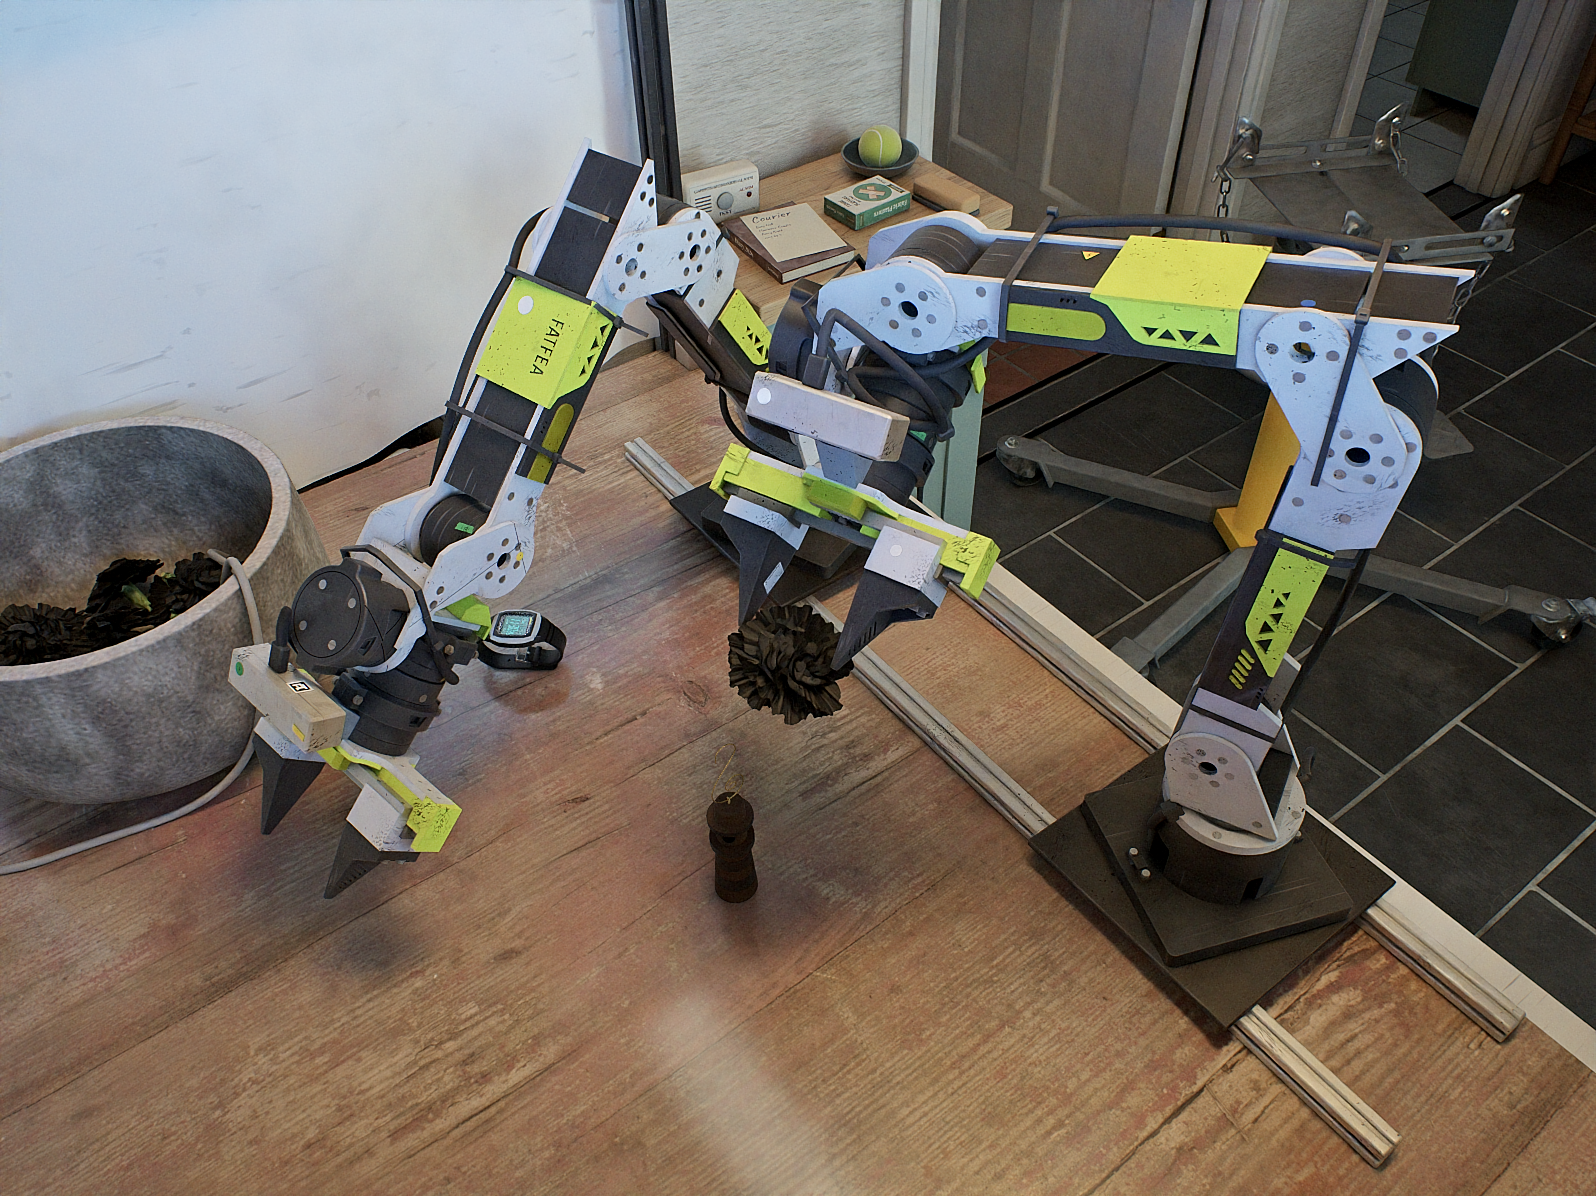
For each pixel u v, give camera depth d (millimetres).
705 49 1784
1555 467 2716
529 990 889
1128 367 3009
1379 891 908
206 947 917
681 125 1829
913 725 1049
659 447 1338
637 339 1482
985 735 1050
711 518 1190
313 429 1270
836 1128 817
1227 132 2665
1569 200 3579
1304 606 705
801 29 1863
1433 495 2656
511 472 818
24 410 1097
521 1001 883
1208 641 2359
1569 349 3041
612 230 811
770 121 1922
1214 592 2309
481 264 1311
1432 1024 863
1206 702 792
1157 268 657
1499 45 3692
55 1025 875
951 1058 849
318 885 953
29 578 1106
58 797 950
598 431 1359
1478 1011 860
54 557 1118
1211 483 2692
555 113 1236
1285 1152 802
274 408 1233
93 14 974
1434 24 3816
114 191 1055
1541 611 2253
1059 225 707
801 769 1027
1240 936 866
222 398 1201
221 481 1118
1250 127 2050
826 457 734
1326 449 637
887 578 730
